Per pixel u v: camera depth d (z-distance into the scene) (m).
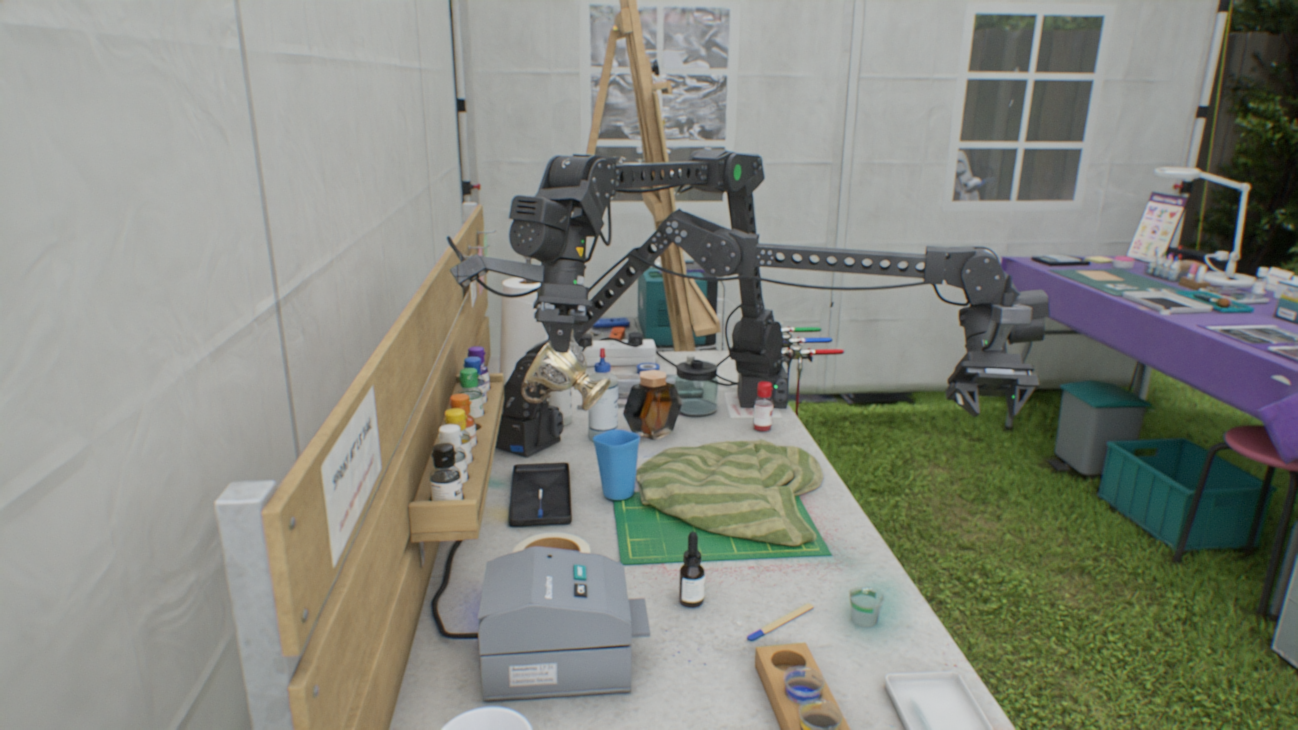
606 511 1.339
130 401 0.798
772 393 1.764
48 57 0.686
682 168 1.346
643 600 1.005
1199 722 1.990
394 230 2.033
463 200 5.097
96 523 0.739
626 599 0.952
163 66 0.882
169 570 0.867
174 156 0.901
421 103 2.459
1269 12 5.308
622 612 0.922
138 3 0.834
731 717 0.908
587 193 1.099
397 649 0.930
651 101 2.146
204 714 0.941
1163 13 3.439
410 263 2.230
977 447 3.483
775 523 1.235
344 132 1.594
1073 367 3.896
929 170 3.538
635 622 0.964
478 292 1.843
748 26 3.284
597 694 0.939
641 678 0.965
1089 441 3.161
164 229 0.874
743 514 1.261
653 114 2.153
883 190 3.543
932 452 3.447
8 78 0.637
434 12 2.753
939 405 3.926
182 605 0.894
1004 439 3.591
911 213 3.588
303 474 0.620
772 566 1.192
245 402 1.083
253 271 1.119
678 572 1.175
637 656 1.002
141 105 0.834
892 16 3.329
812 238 3.578
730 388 1.889
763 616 1.080
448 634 1.015
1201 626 2.362
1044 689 2.104
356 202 1.671
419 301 1.114
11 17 0.642
